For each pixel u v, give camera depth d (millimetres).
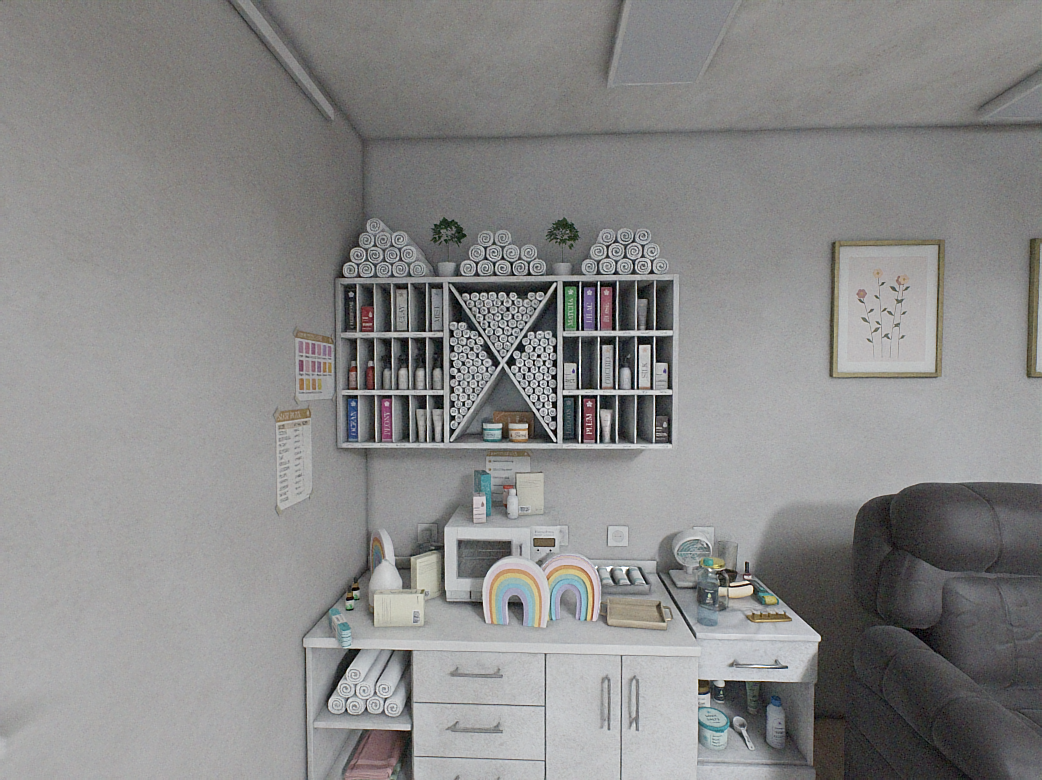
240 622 1226
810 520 2028
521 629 1584
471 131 1992
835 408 2009
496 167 2043
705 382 2030
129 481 897
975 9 1344
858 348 1986
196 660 1070
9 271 695
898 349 1978
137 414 914
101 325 840
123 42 884
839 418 2010
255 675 1290
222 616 1157
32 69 726
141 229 923
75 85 793
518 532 1717
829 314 1999
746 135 1992
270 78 1361
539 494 1891
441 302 1795
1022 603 1311
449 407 1783
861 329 1983
